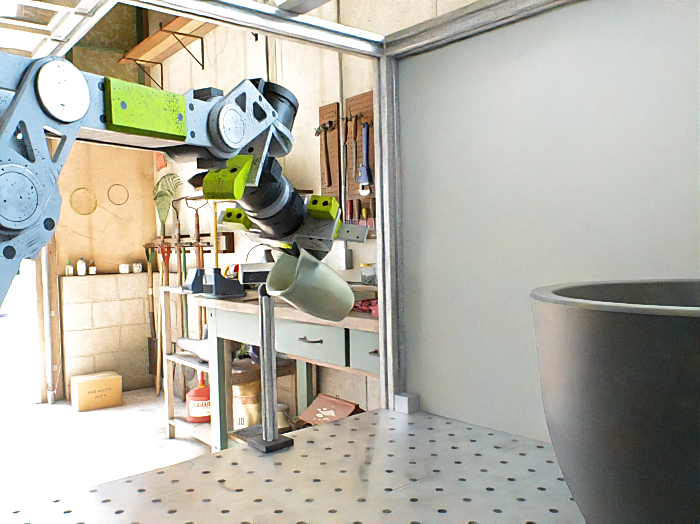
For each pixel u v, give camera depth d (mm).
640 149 952
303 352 2268
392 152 1327
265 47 3663
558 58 1048
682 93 904
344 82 3139
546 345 657
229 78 4094
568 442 637
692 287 832
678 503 541
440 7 2610
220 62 4184
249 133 620
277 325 2434
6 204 392
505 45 1125
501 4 1091
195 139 561
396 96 1321
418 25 1225
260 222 715
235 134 595
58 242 4756
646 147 946
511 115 1122
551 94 1060
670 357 524
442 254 1256
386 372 1344
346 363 2075
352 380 3026
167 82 4900
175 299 4703
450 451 1066
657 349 531
